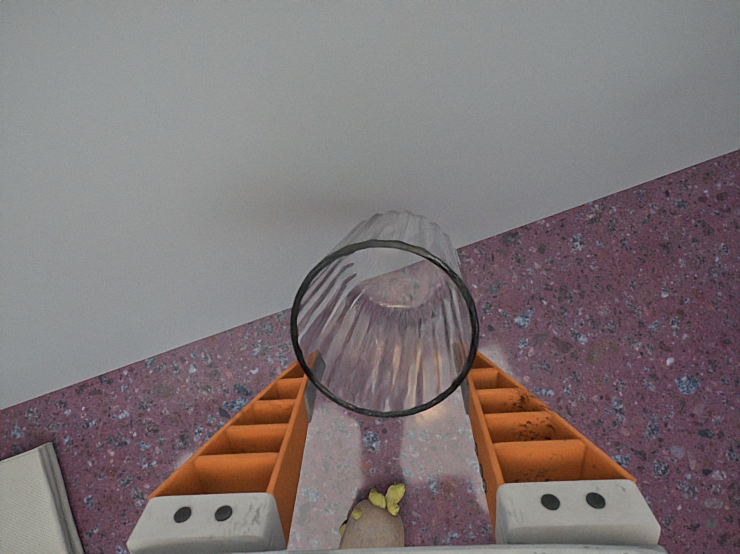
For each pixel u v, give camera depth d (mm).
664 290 452
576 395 434
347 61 136
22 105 111
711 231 463
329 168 198
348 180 216
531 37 157
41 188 144
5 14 89
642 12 167
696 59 223
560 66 183
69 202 156
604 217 468
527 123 226
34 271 195
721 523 411
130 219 181
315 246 295
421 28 134
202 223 206
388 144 196
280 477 131
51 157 132
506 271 459
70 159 135
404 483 422
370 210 266
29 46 97
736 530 410
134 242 201
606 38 175
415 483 422
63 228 170
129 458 431
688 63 224
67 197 153
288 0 109
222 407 438
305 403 168
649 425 428
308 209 233
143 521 119
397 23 128
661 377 436
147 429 436
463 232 404
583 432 428
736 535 409
